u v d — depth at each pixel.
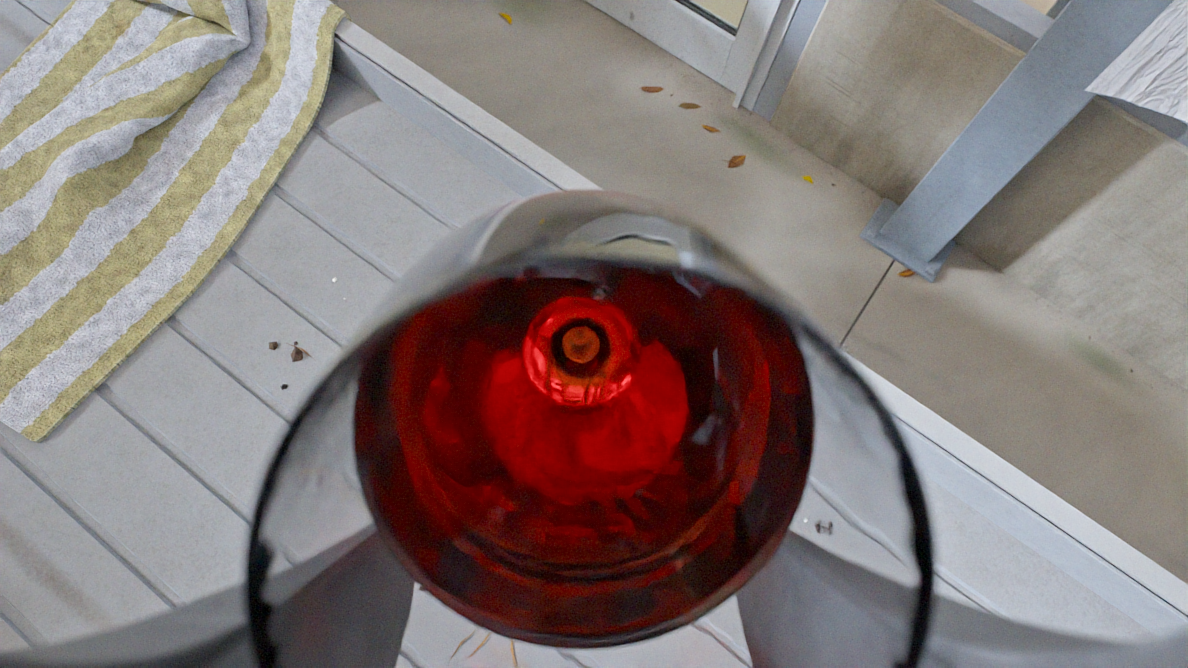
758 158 1.649
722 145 1.653
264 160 0.612
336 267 0.582
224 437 0.517
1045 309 1.565
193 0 0.621
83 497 0.489
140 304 0.546
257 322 0.555
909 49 1.345
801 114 1.607
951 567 0.536
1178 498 1.413
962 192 1.380
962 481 0.540
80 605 0.462
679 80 1.722
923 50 1.330
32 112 0.606
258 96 0.638
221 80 0.641
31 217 0.558
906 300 1.534
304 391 0.537
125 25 0.655
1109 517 1.380
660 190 1.581
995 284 1.578
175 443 0.511
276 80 0.644
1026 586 0.537
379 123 0.646
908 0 1.280
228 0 0.626
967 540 0.546
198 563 0.480
